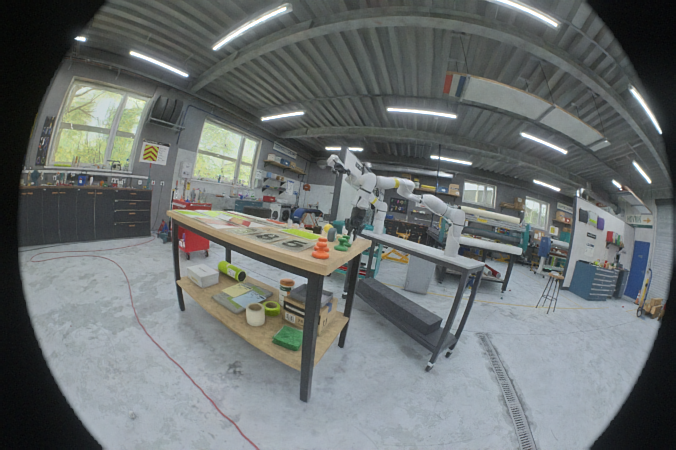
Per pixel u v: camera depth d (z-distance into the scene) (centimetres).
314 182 913.3
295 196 856.2
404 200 778.1
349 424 59.8
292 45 214.3
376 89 335.4
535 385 56.1
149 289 113.5
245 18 133.0
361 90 357.7
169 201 319.7
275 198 725.2
